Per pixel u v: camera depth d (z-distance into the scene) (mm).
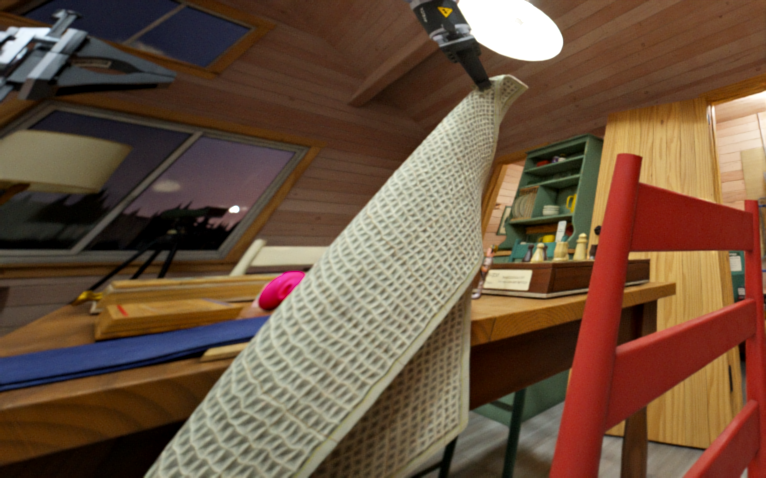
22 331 364
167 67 2502
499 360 411
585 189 2304
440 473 939
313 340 218
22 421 161
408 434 270
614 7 2267
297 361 209
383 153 3580
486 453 1258
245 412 189
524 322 404
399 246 275
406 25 2944
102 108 2247
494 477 1118
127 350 242
